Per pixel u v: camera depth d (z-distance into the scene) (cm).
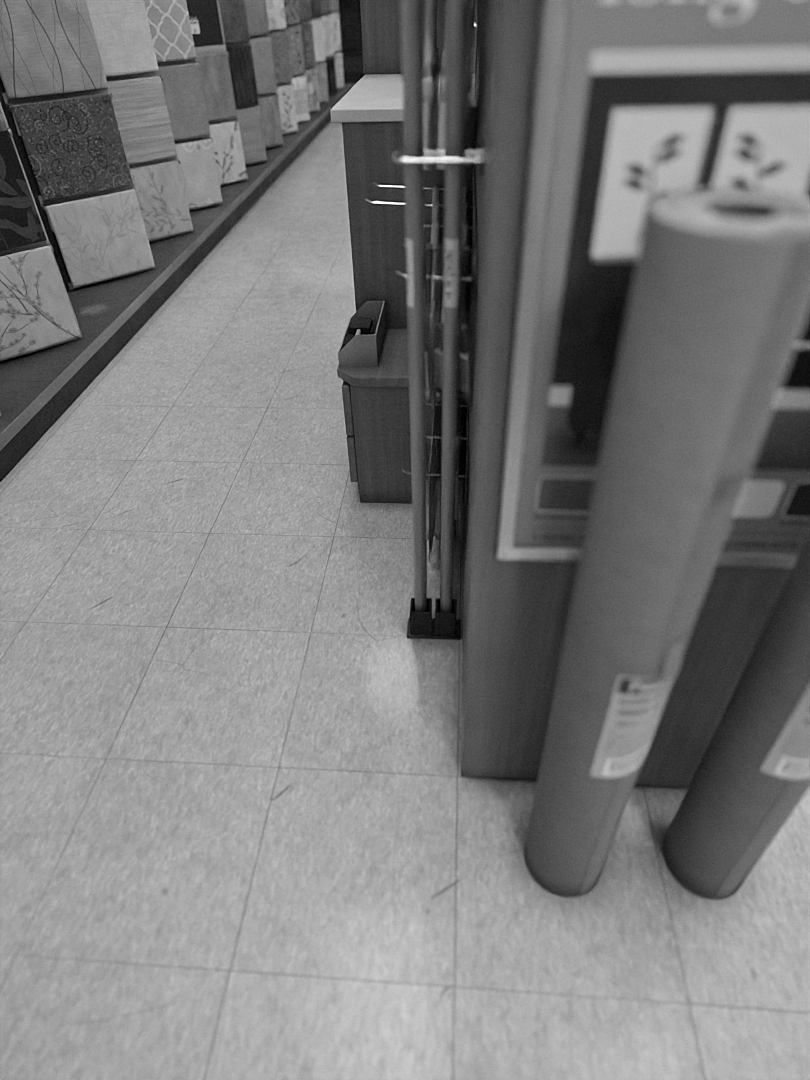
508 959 91.6
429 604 133.5
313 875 100.6
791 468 68.3
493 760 107.8
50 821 108.0
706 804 86.8
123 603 145.3
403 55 75.2
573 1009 87.0
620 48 47.2
